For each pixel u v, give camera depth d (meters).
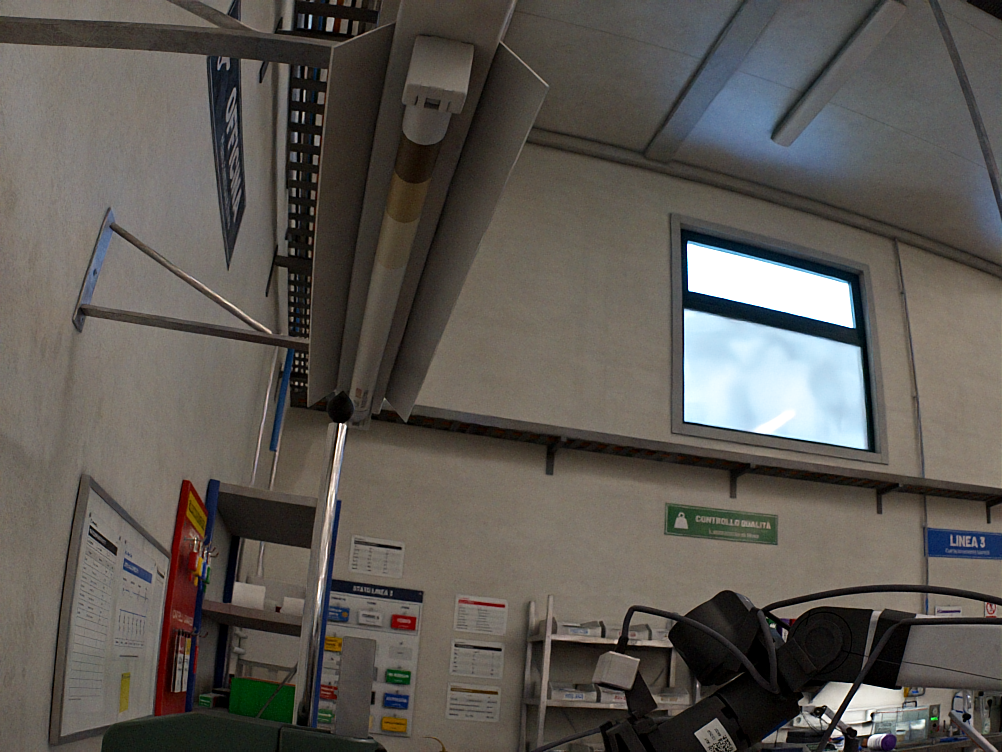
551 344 5.106
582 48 4.790
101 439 1.071
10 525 0.730
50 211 0.730
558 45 4.783
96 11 0.695
